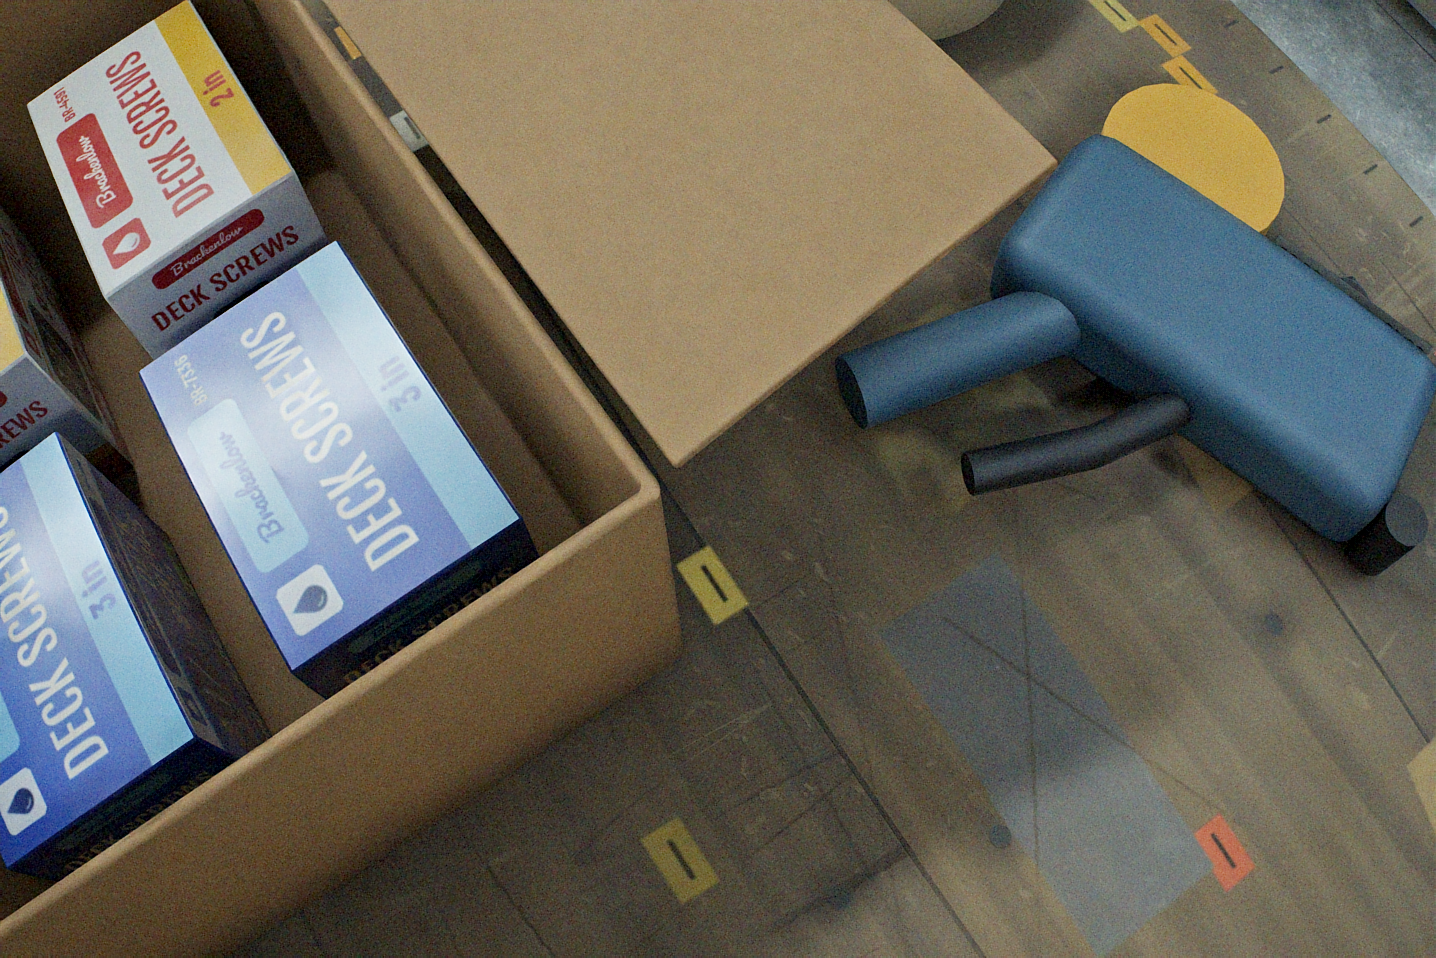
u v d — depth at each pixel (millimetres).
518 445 406
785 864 357
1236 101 466
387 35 310
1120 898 349
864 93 273
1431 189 1512
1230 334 375
